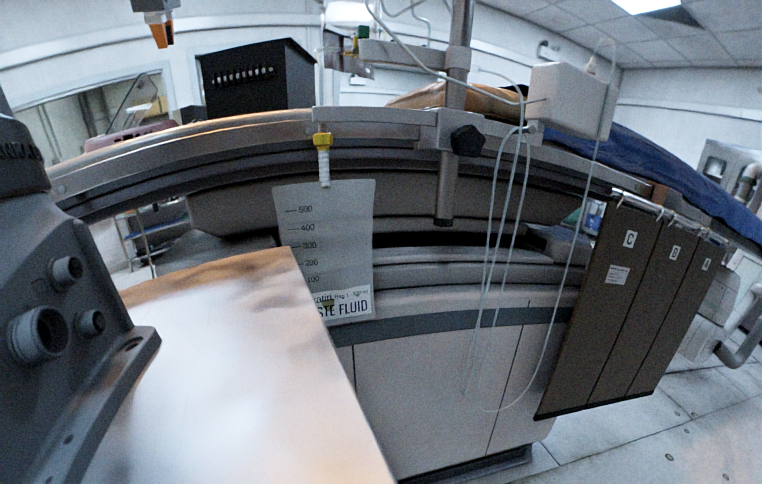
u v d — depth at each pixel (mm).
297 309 183
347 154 312
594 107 235
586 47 2014
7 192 55
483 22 1757
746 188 1056
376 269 435
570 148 361
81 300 110
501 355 604
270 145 268
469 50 188
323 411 123
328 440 114
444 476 901
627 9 1165
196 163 248
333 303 400
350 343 472
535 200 499
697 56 1401
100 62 1066
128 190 234
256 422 119
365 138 299
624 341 616
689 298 574
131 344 148
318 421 120
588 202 4060
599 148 364
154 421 118
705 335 1052
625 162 388
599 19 1424
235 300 196
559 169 392
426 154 340
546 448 1033
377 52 187
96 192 212
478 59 2123
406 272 452
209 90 234
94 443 106
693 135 2120
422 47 191
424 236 582
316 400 127
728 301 981
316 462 108
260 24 1355
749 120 1506
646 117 2468
